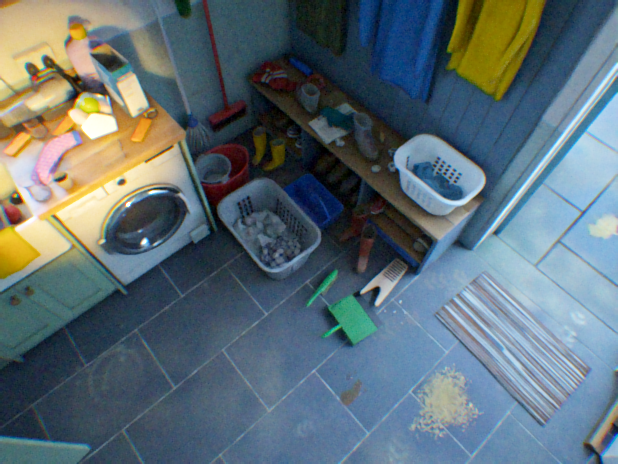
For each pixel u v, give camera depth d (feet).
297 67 8.419
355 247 8.053
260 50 8.255
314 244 7.074
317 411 6.511
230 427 6.378
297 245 7.736
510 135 5.740
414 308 7.415
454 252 8.014
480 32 4.942
